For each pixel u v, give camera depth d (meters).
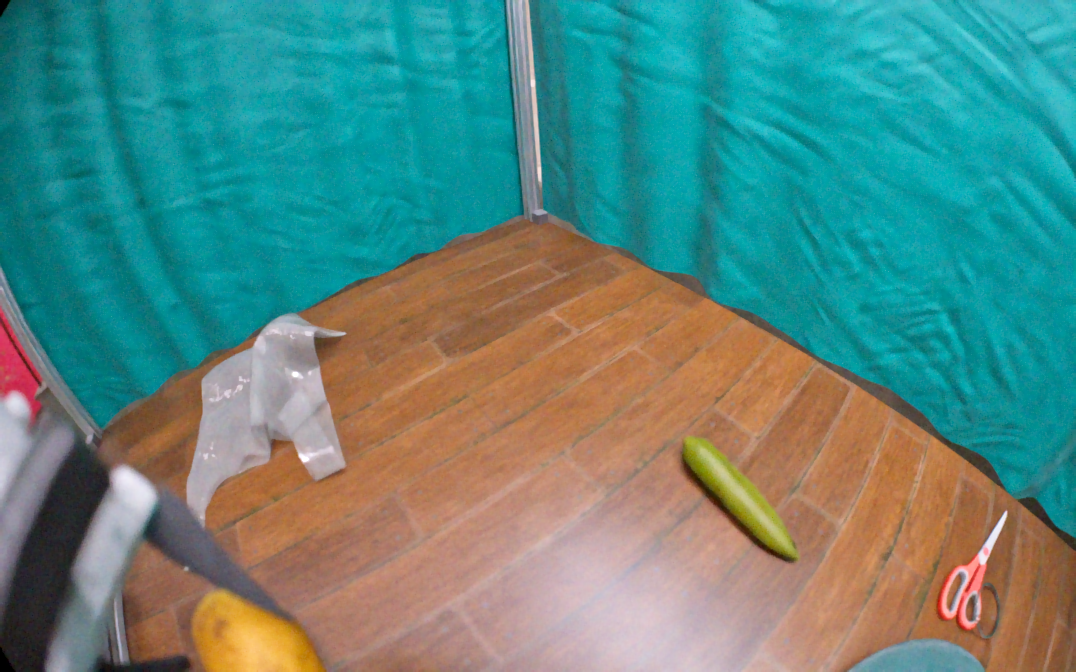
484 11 0.606
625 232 0.756
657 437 0.427
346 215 0.663
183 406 0.471
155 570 0.241
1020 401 0.249
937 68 0.213
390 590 0.293
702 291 0.839
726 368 0.504
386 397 0.493
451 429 0.450
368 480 0.392
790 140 0.414
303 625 0.249
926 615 0.196
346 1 0.443
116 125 0.271
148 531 0.089
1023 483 0.230
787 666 0.210
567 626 0.272
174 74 0.310
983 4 0.116
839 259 0.424
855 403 0.430
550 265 0.740
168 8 0.229
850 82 0.302
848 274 0.420
